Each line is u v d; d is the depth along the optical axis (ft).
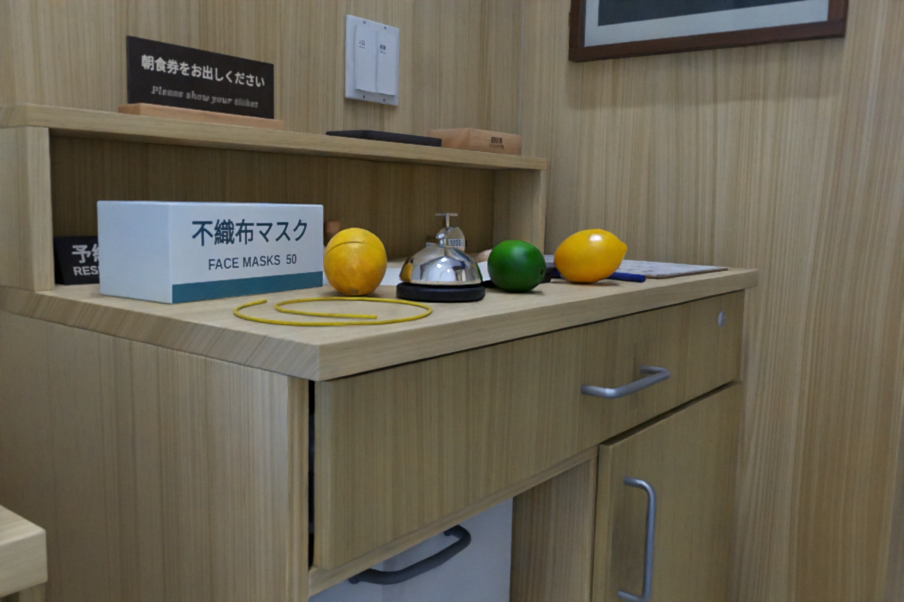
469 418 2.218
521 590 3.208
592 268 2.979
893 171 3.905
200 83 3.019
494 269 2.684
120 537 2.250
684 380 3.461
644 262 4.064
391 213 4.158
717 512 3.983
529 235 4.737
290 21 3.637
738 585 4.554
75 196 2.844
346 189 3.887
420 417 2.046
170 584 2.114
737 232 4.387
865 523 4.119
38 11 2.773
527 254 2.651
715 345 3.727
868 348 4.040
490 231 4.874
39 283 2.450
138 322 2.099
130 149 2.990
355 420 1.857
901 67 3.847
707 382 3.690
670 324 3.279
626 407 3.021
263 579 1.870
